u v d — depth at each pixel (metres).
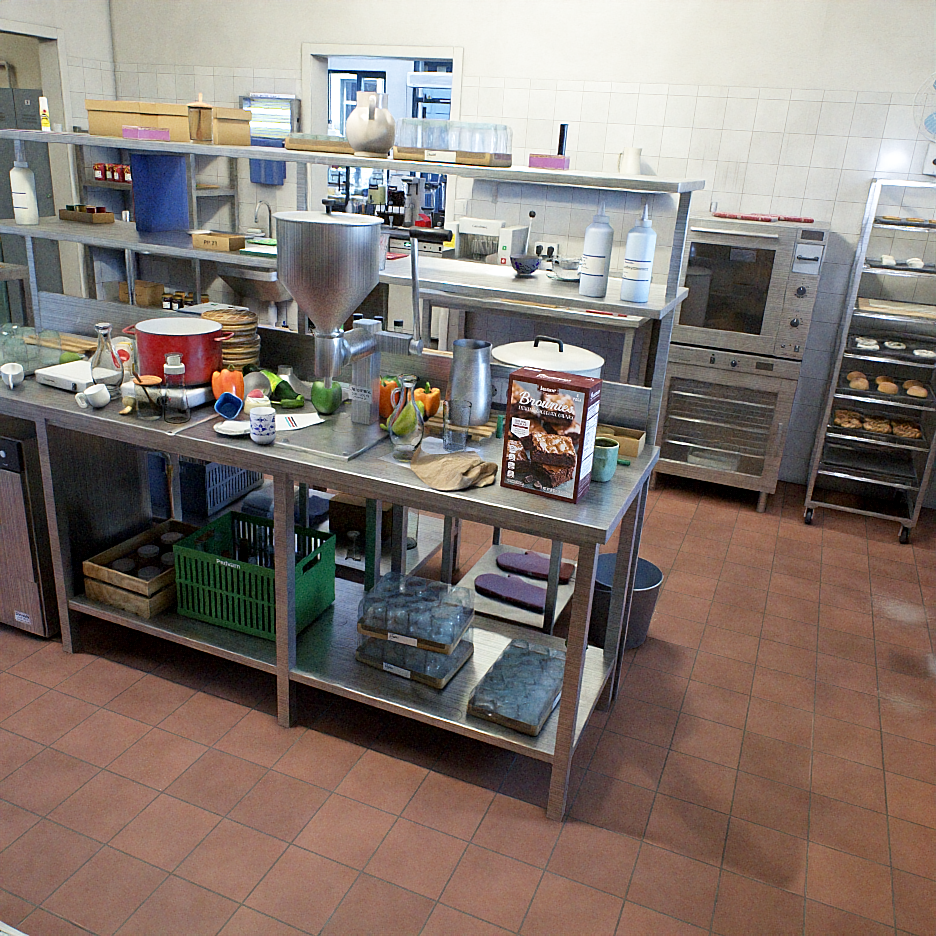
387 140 2.349
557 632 3.122
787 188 4.306
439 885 2.028
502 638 2.692
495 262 4.593
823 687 2.899
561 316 4.296
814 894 2.073
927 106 3.976
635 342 4.844
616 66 4.439
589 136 4.595
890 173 4.115
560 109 4.609
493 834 2.189
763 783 2.432
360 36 4.911
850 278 4.271
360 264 2.017
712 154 4.390
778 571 3.703
